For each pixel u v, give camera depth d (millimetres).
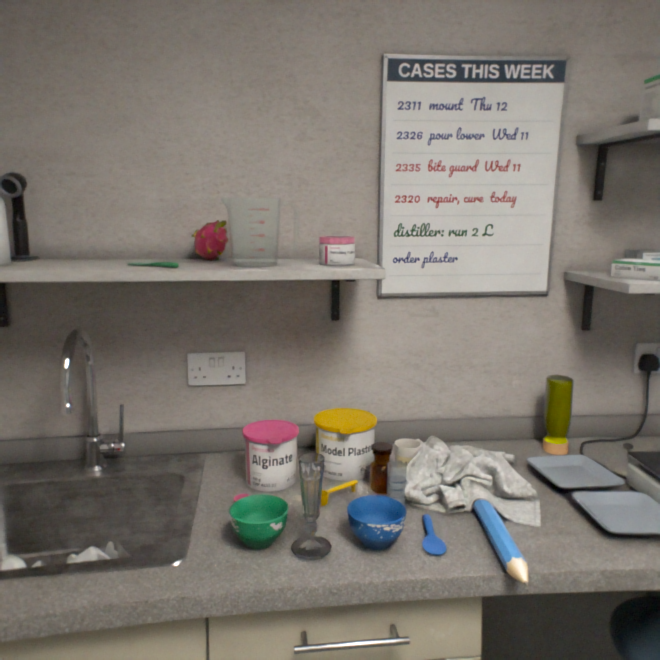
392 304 1601
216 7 1425
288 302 1566
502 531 1158
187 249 1512
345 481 1433
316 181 1521
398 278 1579
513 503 1330
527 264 1615
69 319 1508
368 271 1293
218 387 1584
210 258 1444
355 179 1532
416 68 1492
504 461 1459
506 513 1271
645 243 1657
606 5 1534
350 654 1128
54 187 1451
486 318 1641
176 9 1416
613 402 1730
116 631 1063
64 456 1555
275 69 1463
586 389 1713
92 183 1459
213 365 1563
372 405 1645
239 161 1490
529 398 1697
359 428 1411
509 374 1678
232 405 1597
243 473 1475
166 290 1523
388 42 1484
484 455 1361
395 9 1473
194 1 1418
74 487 1459
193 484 1413
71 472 1486
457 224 1573
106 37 1409
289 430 1409
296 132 1494
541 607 1817
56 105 1421
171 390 1570
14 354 1507
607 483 1429
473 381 1668
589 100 1570
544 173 1577
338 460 1425
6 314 1480
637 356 1704
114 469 1498
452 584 1083
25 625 999
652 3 1547
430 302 1613
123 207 1476
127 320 1525
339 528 1229
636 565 1132
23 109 1415
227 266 1330
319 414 1507
